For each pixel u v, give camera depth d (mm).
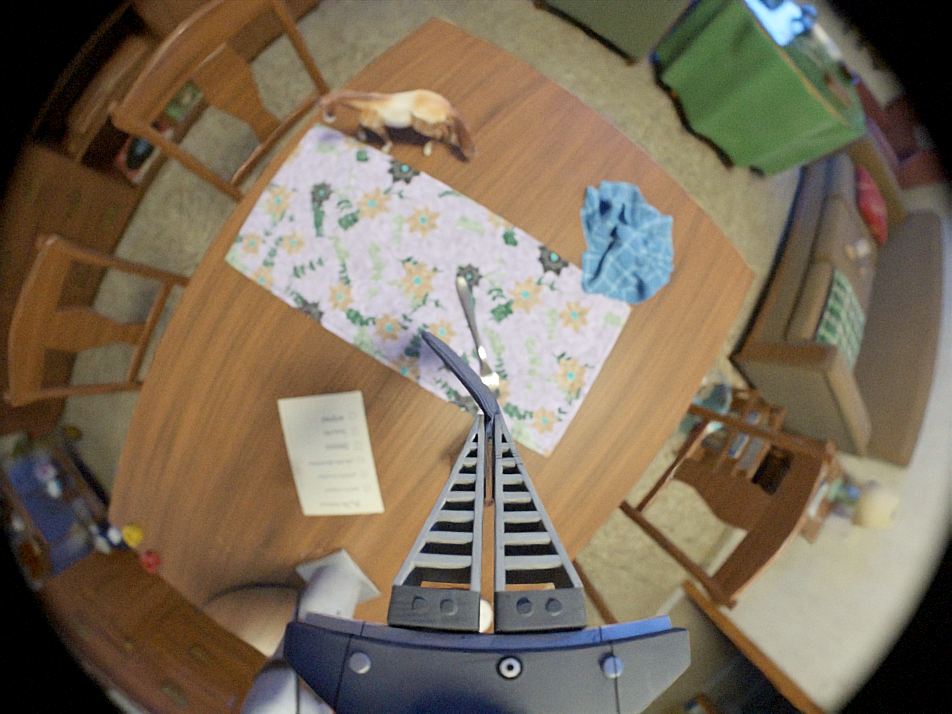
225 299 455
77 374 1042
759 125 928
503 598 81
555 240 504
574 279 507
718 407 989
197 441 462
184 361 452
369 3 1090
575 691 54
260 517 483
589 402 526
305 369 478
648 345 531
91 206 741
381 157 464
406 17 1122
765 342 1174
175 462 458
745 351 1269
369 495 499
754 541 457
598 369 520
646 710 1599
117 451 1104
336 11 1075
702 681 1646
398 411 497
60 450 868
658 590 1454
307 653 61
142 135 323
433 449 506
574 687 55
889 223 1008
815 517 907
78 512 894
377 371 490
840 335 920
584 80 1234
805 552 951
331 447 489
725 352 1389
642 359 532
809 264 1103
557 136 493
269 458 479
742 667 1718
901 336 827
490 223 488
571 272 505
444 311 490
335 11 1074
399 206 473
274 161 447
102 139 765
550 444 520
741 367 1407
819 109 636
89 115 499
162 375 447
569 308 509
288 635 65
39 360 306
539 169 494
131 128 293
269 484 482
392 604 79
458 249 486
